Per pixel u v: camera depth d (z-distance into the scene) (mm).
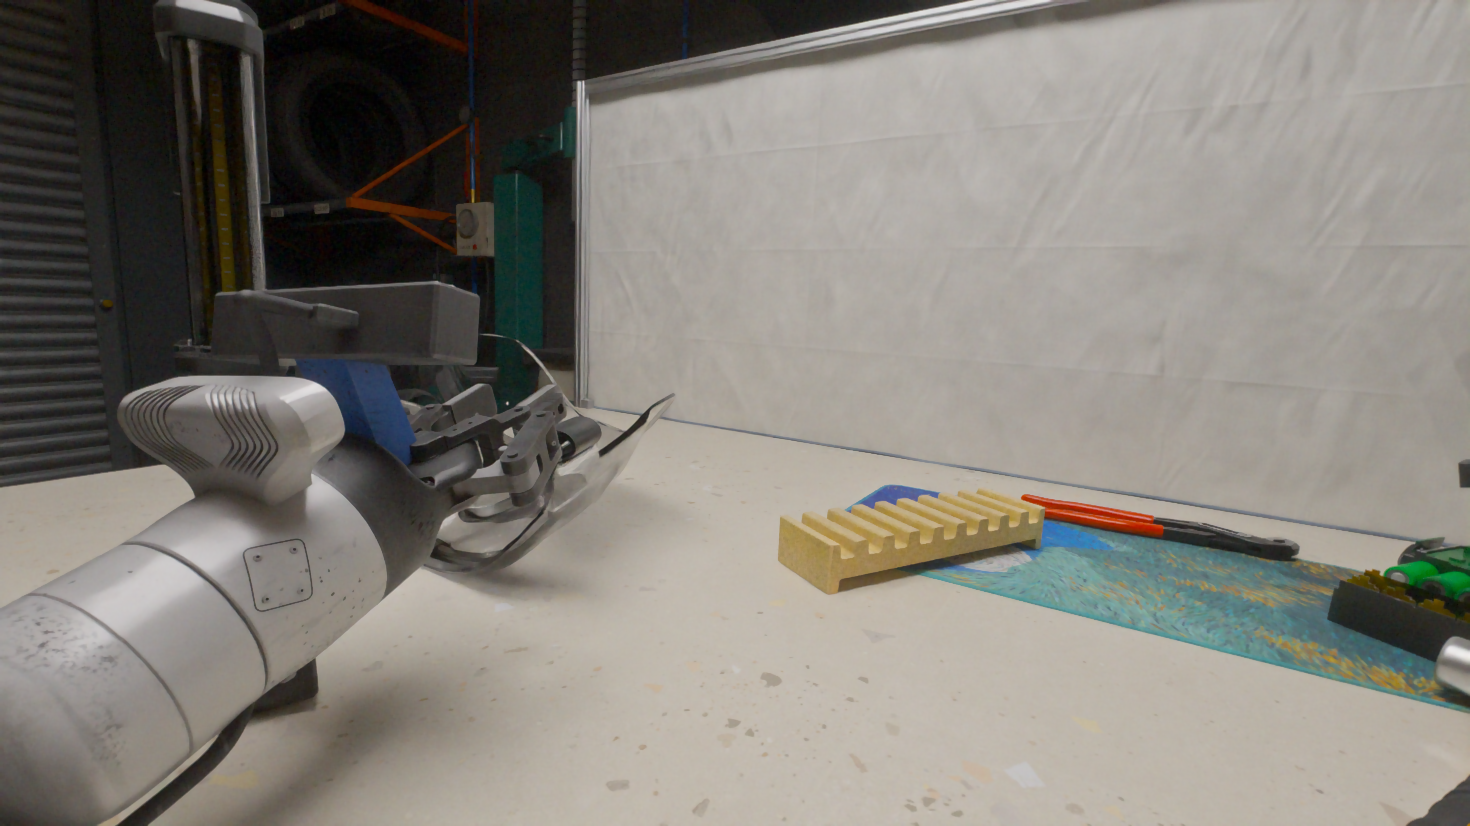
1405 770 311
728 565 532
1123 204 780
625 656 387
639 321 1217
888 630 434
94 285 2719
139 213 2872
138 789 180
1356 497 694
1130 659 409
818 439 1039
